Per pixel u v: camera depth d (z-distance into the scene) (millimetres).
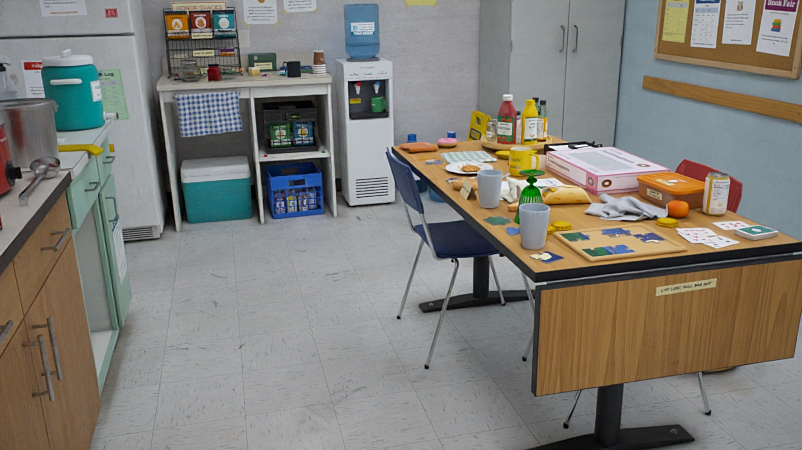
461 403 2515
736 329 1885
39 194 1897
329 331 3063
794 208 3431
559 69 4669
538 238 1855
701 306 1834
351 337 3006
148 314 3267
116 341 3023
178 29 4469
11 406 1508
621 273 1779
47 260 1890
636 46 4587
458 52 5072
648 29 4444
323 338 3003
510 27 4519
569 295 1730
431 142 5229
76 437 2021
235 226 4456
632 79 4665
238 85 4183
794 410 2442
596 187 2324
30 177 2074
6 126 2140
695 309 1833
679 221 2068
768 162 3566
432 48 5019
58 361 1742
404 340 2970
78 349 2138
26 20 3693
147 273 3743
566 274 1747
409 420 2424
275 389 2630
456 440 2312
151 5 4514
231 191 4516
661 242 1891
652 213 2084
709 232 1968
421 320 3145
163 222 4404
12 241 1542
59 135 2677
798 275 1877
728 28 3734
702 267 1818
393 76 5014
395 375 2705
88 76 2735
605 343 1799
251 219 4585
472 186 2409
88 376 2236
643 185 2363
